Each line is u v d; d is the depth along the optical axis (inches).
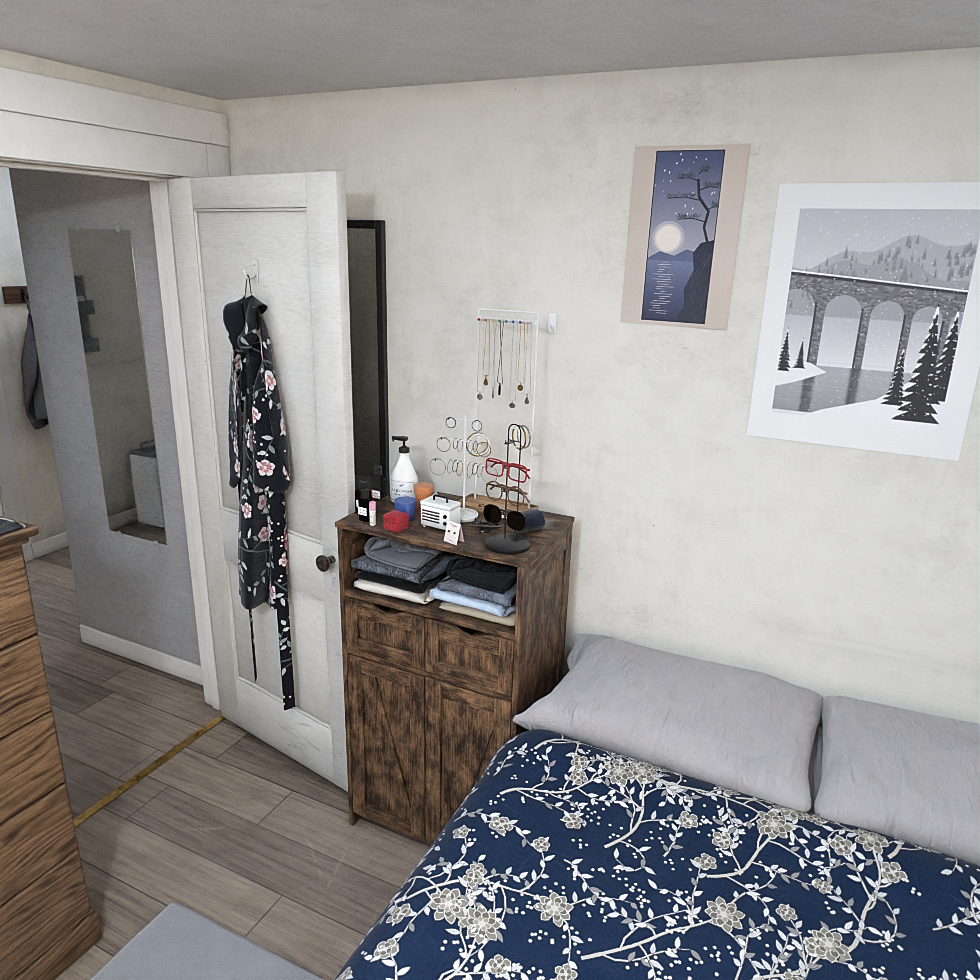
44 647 134.93
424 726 85.59
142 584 125.29
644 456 85.80
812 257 72.73
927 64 64.80
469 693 81.29
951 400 70.87
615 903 56.51
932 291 69.16
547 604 83.42
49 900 72.78
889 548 76.95
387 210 91.58
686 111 74.15
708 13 56.42
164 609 124.52
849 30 59.56
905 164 67.47
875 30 59.32
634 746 73.16
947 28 58.12
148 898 84.35
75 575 133.08
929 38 60.98
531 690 83.14
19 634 65.69
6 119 73.37
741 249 75.40
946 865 59.57
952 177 66.22
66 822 73.19
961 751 68.29
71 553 131.79
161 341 107.94
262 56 73.59
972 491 72.24
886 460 74.83
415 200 89.59
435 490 99.76
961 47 63.27
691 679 78.74
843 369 74.23
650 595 90.21
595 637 90.90
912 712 76.43
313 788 102.16
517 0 54.70
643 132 76.42
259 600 96.20
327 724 100.45
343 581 84.92
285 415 90.20
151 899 84.23
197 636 122.64
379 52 70.95
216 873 87.98
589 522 91.12
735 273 76.26
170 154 91.17
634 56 69.88
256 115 96.07
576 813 65.38
